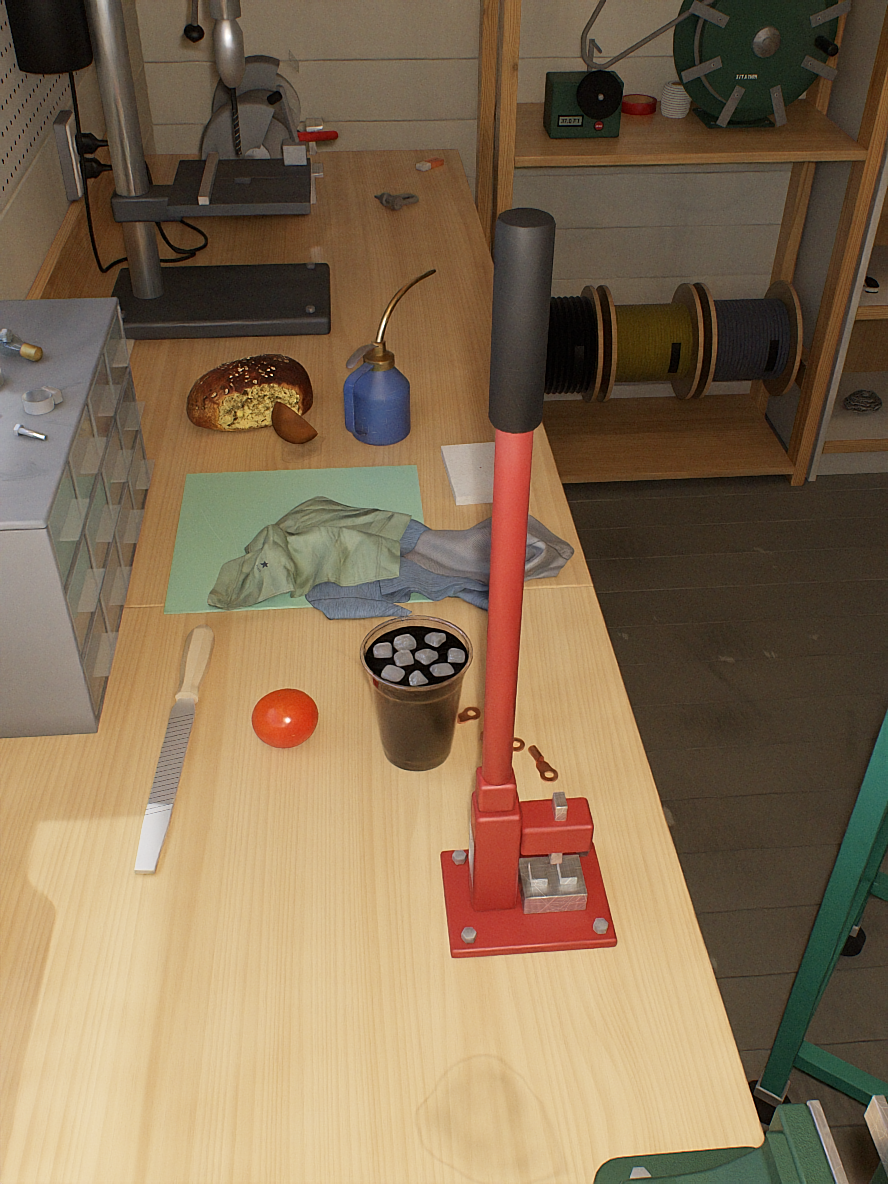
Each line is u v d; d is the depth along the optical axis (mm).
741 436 3176
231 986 864
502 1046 828
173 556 1287
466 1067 815
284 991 862
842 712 2402
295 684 1128
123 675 1136
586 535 2899
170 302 1758
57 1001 853
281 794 1015
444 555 1277
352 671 1144
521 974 875
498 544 696
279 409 1438
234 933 901
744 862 2090
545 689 1126
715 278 3152
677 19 2450
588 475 3010
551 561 1275
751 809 2190
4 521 924
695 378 2931
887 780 1242
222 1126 780
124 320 1707
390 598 1224
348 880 943
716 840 2130
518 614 732
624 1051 826
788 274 3087
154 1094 797
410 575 1234
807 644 2573
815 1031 1826
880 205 2646
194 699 1095
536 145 2551
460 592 1227
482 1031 837
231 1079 806
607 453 3098
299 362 1670
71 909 918
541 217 577
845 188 2793
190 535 1320
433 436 1508
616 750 1062
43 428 1040
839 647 2566
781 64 2523
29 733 1064
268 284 1815
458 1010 850
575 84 2519
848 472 3138
